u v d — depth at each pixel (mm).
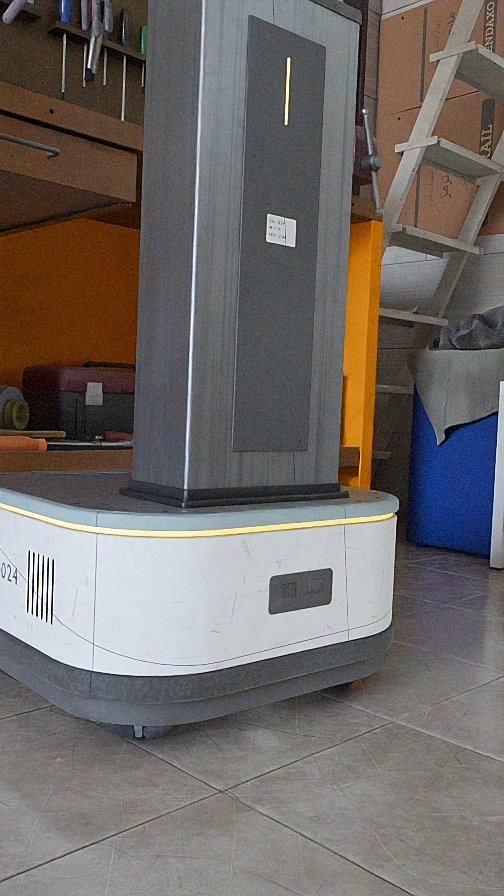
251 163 951
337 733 966
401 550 2205
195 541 865
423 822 768
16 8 1377
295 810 780
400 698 1090
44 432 1627
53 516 898
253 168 954
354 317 2047
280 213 985
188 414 924
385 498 1092
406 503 2837
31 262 2013
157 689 859
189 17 920
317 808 786
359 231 2034
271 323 987
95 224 2132
